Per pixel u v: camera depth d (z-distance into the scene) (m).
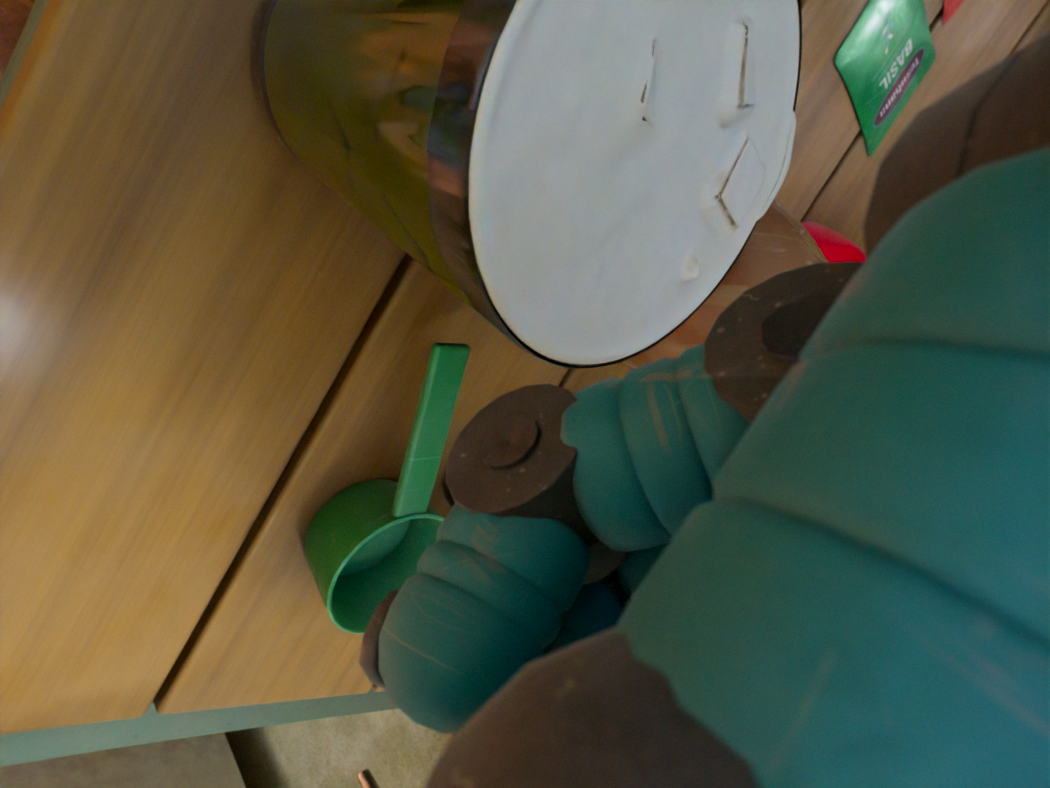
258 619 0.287
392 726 1.018
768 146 0.137
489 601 0.050
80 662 0.242
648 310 0.137
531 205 0.106
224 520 0.251
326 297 0.232
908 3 0.362
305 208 0.212
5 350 0.180
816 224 0.412
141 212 0.184
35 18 0.178
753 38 0.118
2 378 0.183
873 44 0.360
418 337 0.267
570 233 0.114
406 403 0.280
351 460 0.276
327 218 0.218
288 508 0.267
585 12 0.095
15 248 0.171
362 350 0.255
